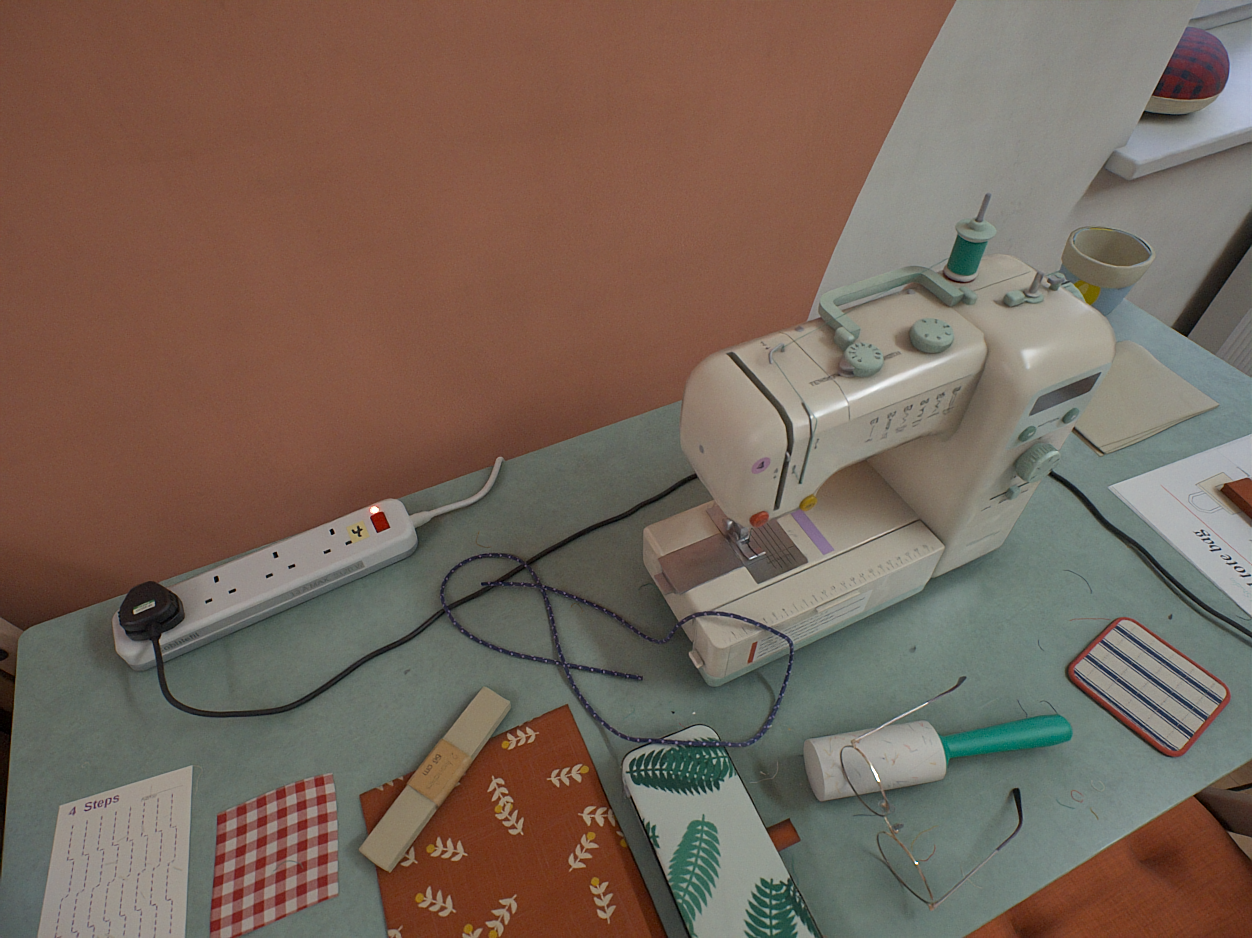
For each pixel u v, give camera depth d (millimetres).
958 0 824
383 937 567
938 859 593
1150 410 907
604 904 576
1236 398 923
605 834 610
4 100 541
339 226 705
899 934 560
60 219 604
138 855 609
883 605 715
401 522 784
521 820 618
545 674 706
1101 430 887
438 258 771
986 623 728
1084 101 1019
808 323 589
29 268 619
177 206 634
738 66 766
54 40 530
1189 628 719
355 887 590
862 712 673
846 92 844
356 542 769
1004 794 624
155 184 616
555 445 898
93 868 604
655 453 886
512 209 769
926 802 621
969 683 689
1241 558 769
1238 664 694
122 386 720
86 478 770
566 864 595
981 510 669
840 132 879
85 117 566
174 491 826
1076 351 565
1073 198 1156
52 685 710
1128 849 766
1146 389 931
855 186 947
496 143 715
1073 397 591
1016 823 609
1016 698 678
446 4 617
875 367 533
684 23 712
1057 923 722
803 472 560
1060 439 637
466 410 928
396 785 639
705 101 778
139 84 566
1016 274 613
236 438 814
